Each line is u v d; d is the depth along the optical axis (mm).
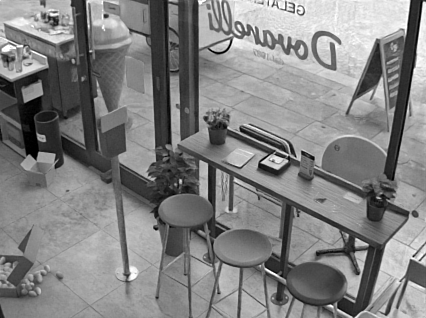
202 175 5305
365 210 3130
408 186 5160
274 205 4930
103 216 4785
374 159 3811
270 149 3615
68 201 4952
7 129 5569
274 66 7398
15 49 5461
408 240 4517
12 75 4961
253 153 3598
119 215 3897
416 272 3025
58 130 5242
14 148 5513
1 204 4895
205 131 3847
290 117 6245
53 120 5137
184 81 4311
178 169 4149
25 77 5022
